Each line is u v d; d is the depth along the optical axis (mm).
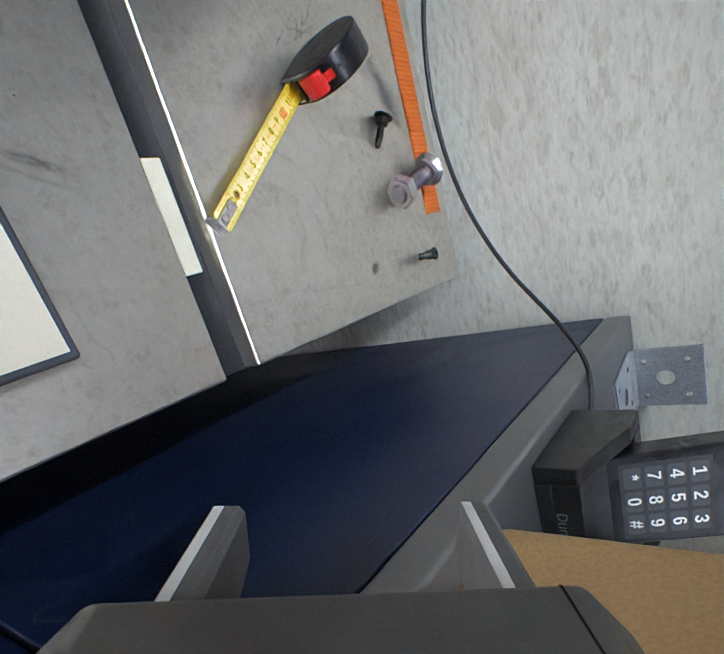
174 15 266
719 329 463
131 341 249
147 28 254
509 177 500
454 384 419
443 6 466
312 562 226
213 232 285
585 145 455
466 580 151
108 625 83
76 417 229
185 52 271
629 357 468
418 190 453
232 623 85
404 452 314
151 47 256
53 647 81
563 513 282
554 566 208
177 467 398
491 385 393
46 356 209
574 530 283
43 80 218
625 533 311
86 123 232
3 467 207
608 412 321
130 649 79
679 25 389
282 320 327
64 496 401
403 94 432
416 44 491
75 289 228
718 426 499
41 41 217
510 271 375
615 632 90
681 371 455
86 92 232
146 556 271
